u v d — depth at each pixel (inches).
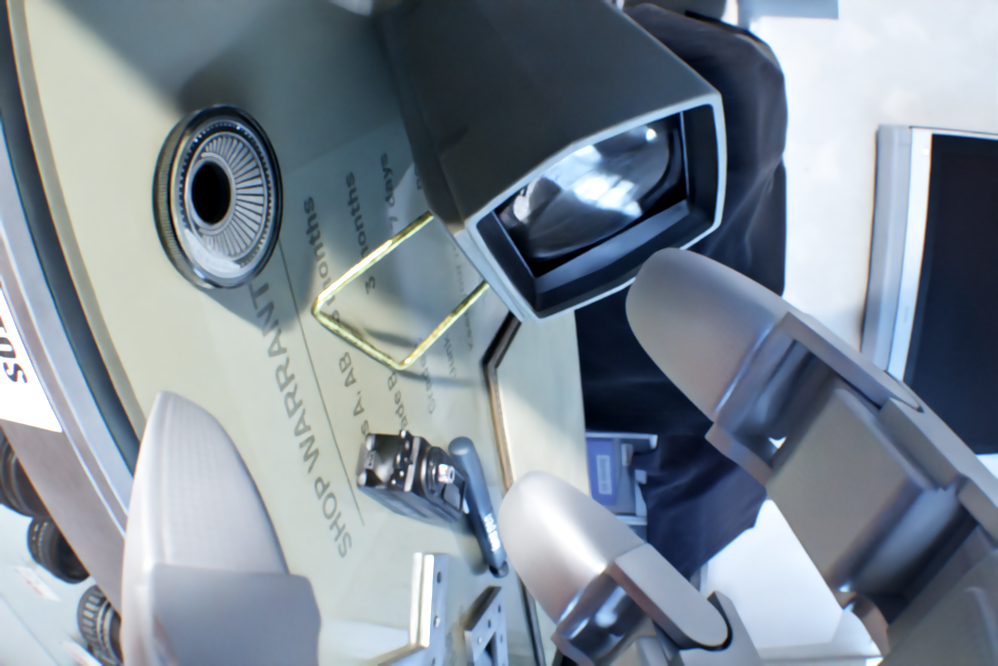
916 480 2.83
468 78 7.33
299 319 7.42
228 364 6.17
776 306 4.26
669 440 60.92
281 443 7.04
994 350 54.01
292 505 7.19
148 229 5.03
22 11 3.53
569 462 21.22
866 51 48.27
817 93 51.53
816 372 4.33
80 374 4.33
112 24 4.26
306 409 7.55
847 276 59.06
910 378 58.16
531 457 16.59
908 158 48.52
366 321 9.00
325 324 7.76
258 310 6.65
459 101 7.30
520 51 7.14
